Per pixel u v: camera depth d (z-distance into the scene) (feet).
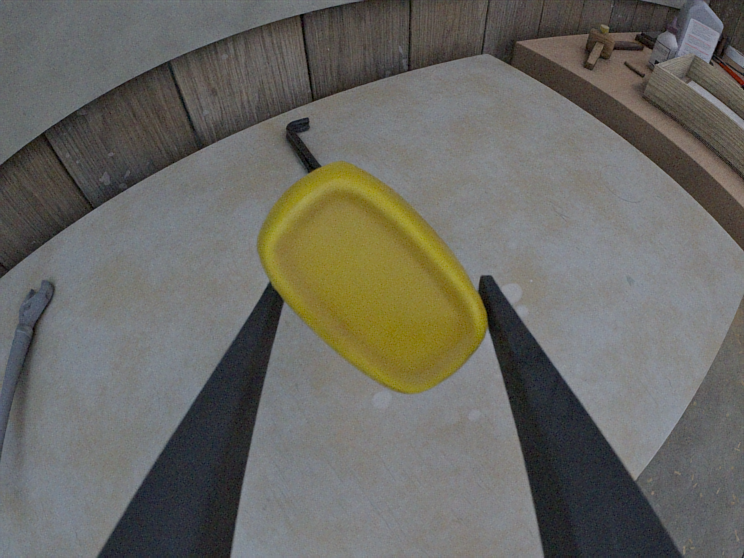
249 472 0.837
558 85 1.994
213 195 1.374
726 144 1.366
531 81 1.846
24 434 0.839
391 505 0.791
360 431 0.895
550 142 1.509
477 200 1.306
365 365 0.325
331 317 0.315
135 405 0.926
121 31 0.975
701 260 1.138
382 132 1.543
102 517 0.732
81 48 0.914
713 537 2.302
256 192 1.367
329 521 0.772
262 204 1.329
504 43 2.208
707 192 1.421
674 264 1.131
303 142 1.525
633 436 0.824
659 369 0.921
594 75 1.841
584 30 2.491
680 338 0.969
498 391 0.934
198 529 0.169
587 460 0.194
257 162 1.468
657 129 1.543
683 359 0.928
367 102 1.690
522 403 0.257
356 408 0.927
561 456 0.200
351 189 0.284
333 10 1.479
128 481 0.802
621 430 0.839
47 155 1.153
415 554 0.721
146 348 1.027
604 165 1.432
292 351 1.018
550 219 1.252
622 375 0.926
